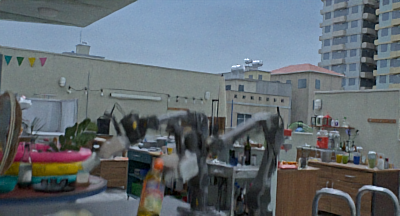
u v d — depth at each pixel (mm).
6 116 2185
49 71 9428
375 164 5653
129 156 6040
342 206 5540
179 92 11276
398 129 7429
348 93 8349
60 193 2586
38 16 6681
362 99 8071
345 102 8396
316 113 8868
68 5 5691
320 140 6325
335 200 5639
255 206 1529
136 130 1625
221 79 10468
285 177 4344
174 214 1862
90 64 9940
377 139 7751
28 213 1735
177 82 11241
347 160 5782
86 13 6313
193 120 1824
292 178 4399
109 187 7305
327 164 5771
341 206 5553
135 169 6102
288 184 4368
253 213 1524
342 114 8439
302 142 9290
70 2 5641
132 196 5917
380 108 7738
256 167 4241
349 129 8267
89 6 5784
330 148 6148
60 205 1920
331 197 5697
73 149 2963
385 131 7626
